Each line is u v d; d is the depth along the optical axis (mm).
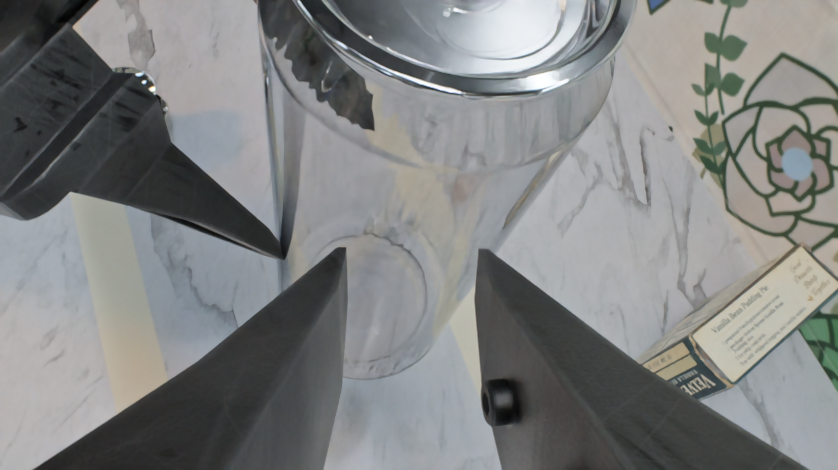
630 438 56
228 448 53
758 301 348
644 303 436
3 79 97
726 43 437
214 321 378
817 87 385
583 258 443
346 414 368
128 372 357
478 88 90
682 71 481
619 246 452
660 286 444
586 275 437
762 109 425
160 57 453
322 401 83
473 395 386
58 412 342
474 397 386
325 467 354
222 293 386
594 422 58
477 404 384
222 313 381
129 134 108
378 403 374
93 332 363
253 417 57
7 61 97
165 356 364
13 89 97
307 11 91
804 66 389
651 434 56
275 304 80
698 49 461
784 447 407
